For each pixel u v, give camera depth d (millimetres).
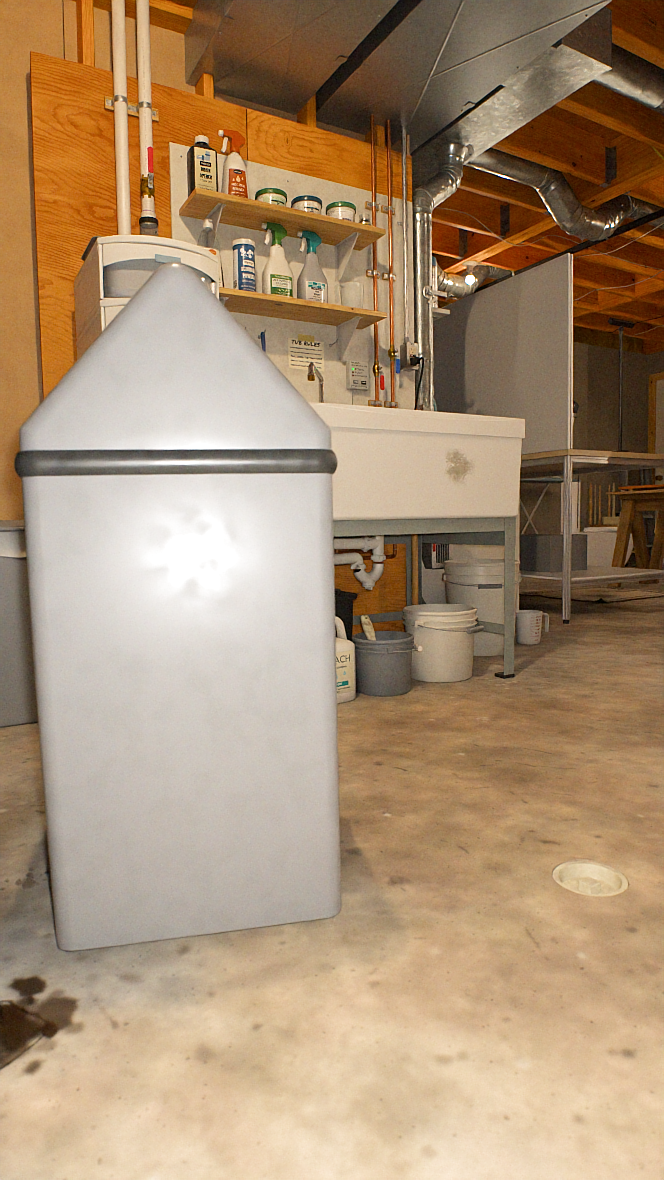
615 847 1118
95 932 848
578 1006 750
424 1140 587
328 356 2629
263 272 2376
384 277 2708
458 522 2180
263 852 883
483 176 3729
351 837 1182
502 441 2215
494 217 4302
